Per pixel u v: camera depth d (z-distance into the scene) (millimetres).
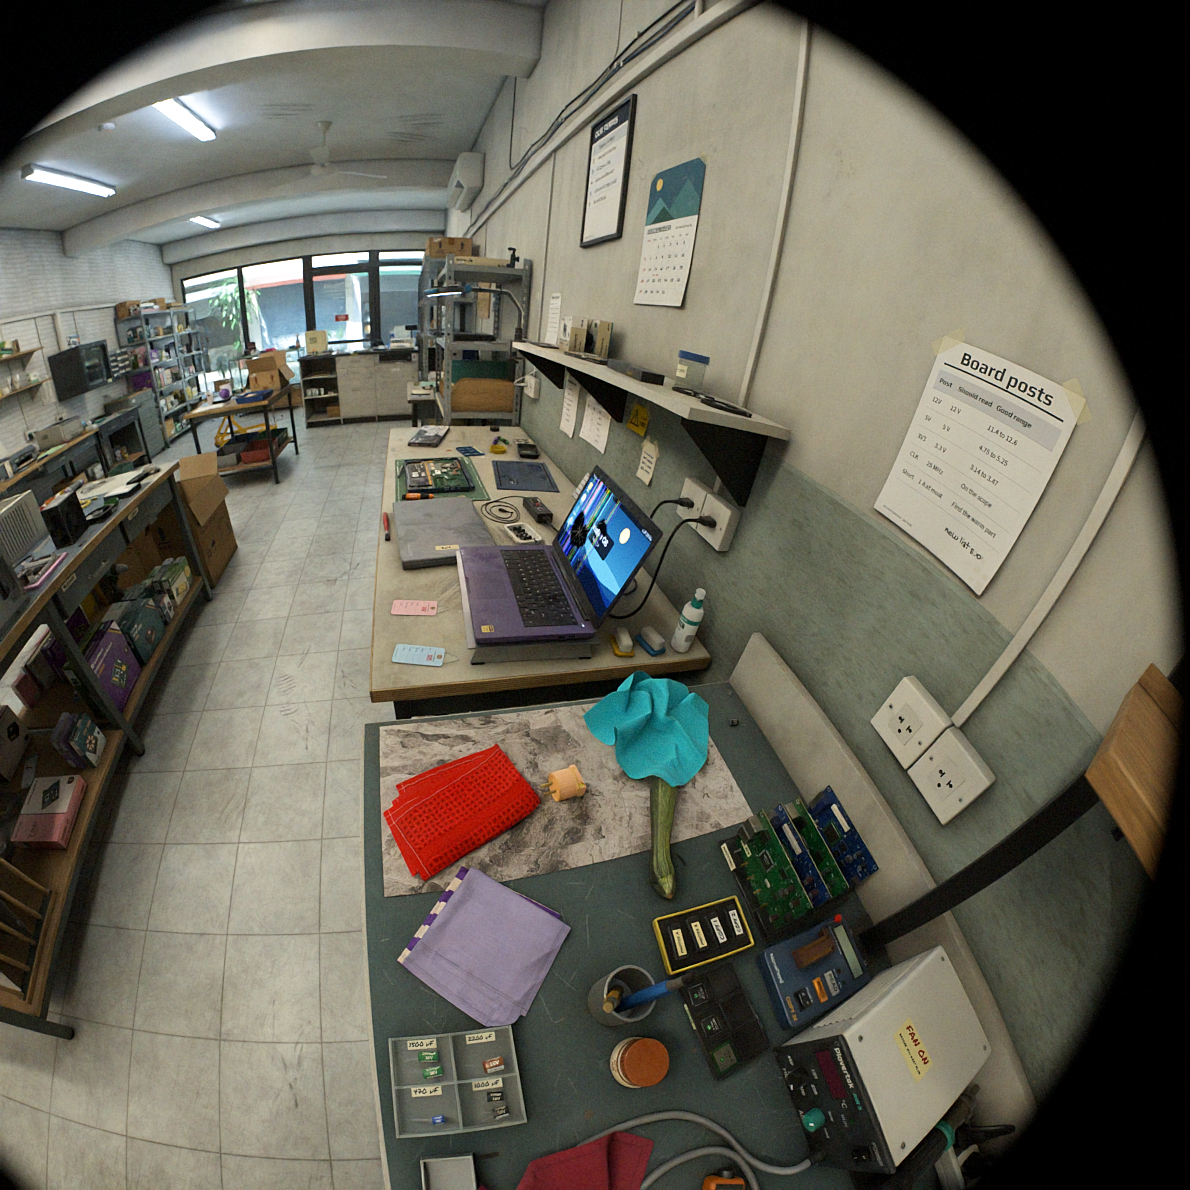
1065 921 178
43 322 2256
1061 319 133
